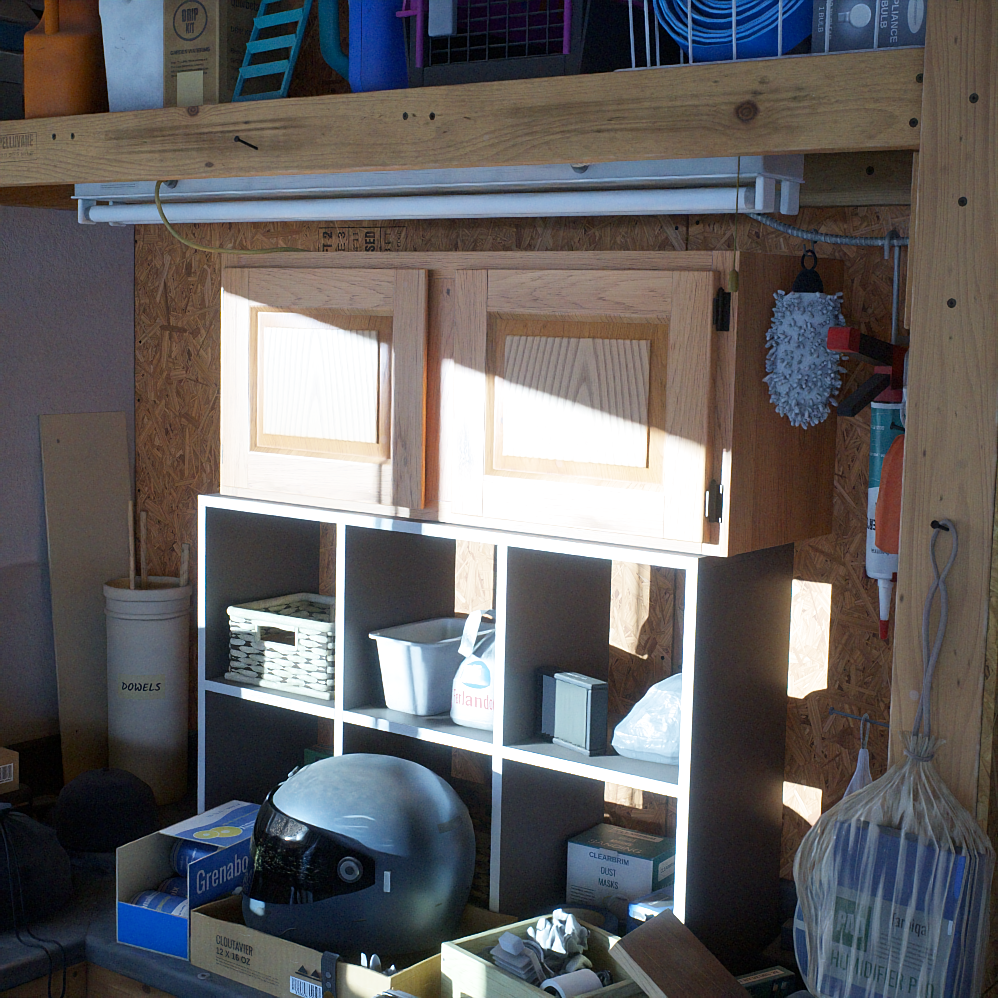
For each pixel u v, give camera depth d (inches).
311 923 85.31
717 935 86.28
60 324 118.63
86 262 119.99
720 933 86.53
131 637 115.94
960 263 57.81
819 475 88.69
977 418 57.88
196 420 120.76
